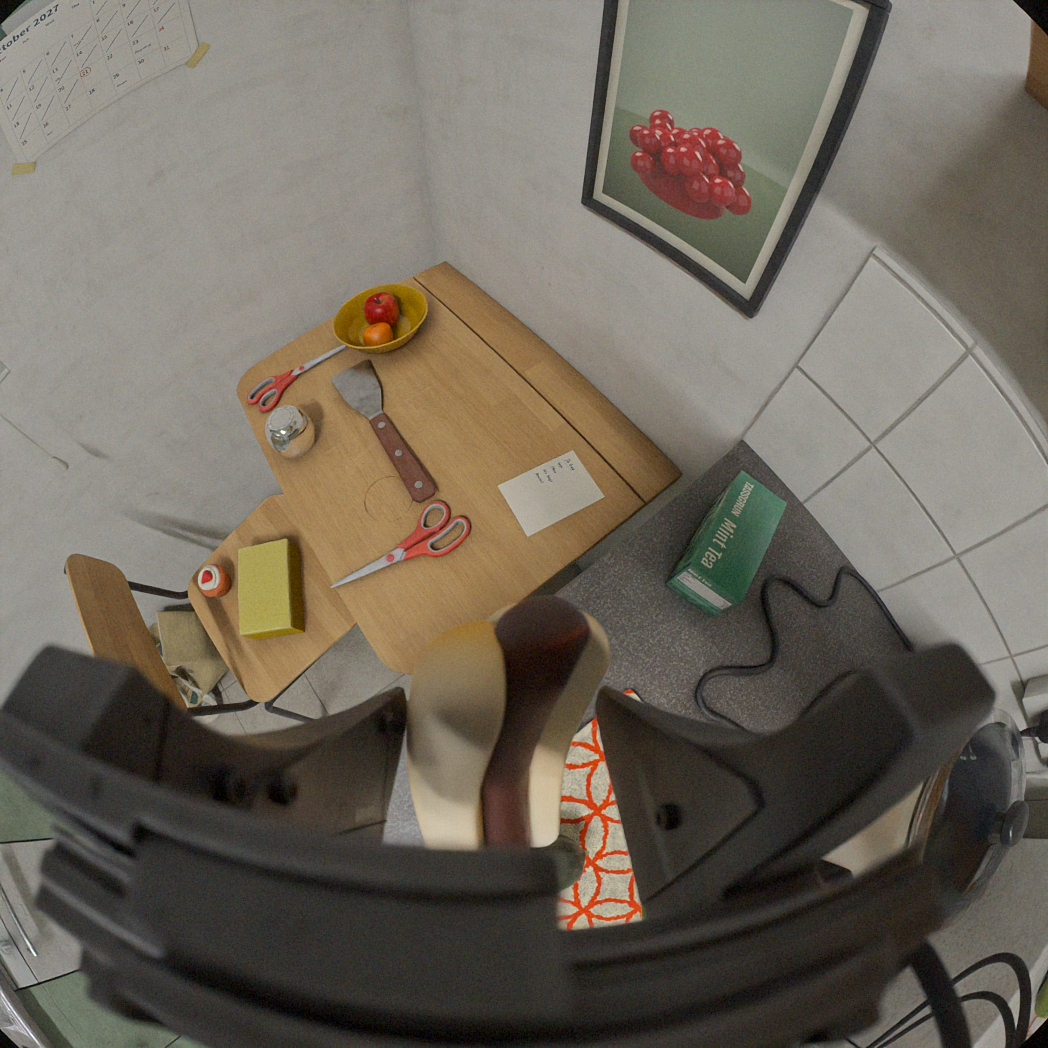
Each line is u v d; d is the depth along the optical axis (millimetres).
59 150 196
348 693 1224
